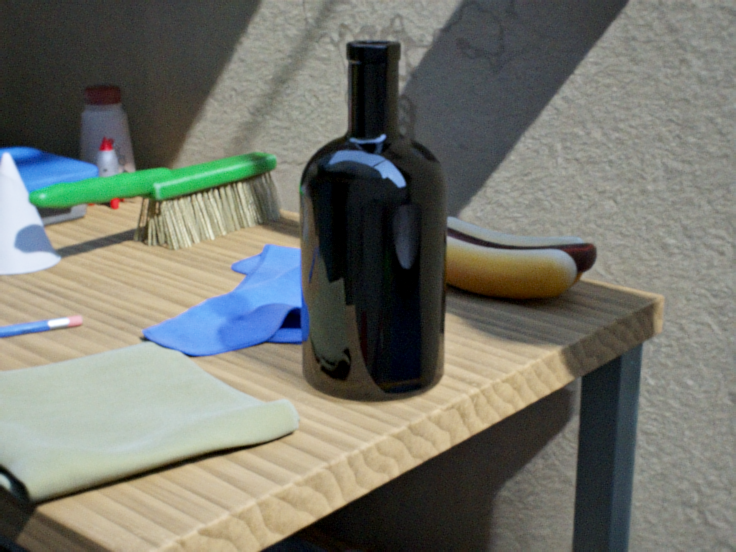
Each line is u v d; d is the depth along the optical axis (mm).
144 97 1317
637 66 918
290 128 1179
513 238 944
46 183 1103
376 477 692
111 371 770
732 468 943
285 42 1157
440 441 735
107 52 1341
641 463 998
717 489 956
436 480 1157
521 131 1001
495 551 1128
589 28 937
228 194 1115
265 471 647
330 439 685
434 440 730
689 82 893
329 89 1133
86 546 587
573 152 973
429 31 1040
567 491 1055
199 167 1092
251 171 1126
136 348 807
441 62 1039
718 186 896
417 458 720
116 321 878
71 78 1397
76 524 593
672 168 918
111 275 986
